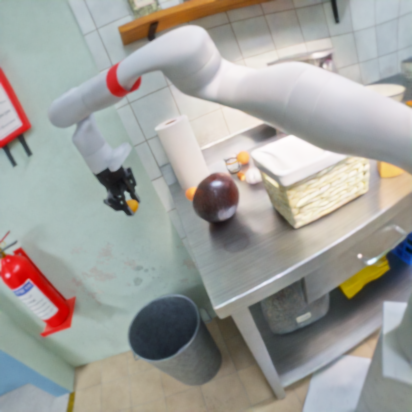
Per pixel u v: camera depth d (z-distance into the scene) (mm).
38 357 1099
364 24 887
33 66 676
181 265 1181
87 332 1227
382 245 531
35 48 653
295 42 865
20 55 648
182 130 775
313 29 854
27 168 815
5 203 837
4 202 834
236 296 443
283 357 877
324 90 226
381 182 536
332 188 497
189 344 872
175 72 338
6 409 1212
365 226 461
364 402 487
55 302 944
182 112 889
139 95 825
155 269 1153
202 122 924
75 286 1083
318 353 830
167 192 1005
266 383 966
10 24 606
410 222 535
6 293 998
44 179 853
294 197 488
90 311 1168
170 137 775
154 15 549
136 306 1223
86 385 1204
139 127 872
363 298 936
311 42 878
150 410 1000
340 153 259
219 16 763
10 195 832
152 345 1122
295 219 509
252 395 938
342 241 456
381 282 953
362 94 214
